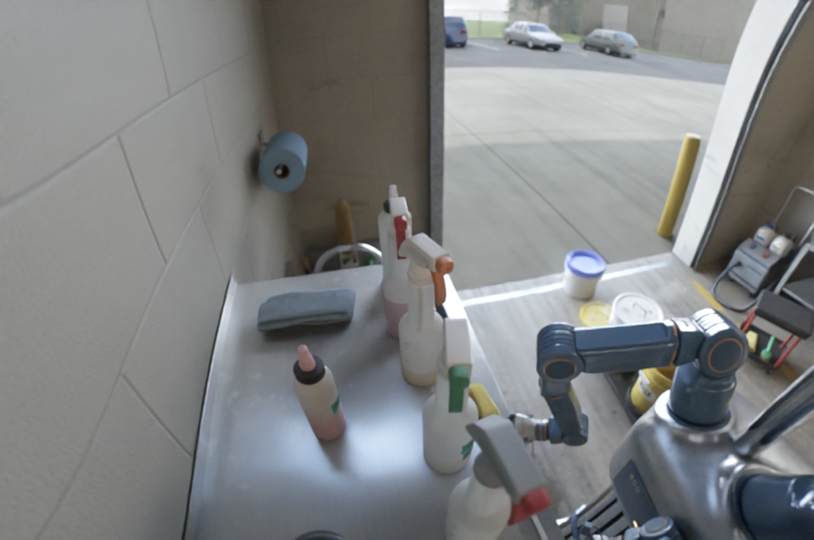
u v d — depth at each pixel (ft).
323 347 2.227
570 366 2.292
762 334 7.416
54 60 0.927
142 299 1.376
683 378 2.215
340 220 5.375
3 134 0.757
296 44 5.089
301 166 3.739
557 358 2.286
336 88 5.613
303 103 5.629
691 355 2.055
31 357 0.757
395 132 6.237
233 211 2.937
